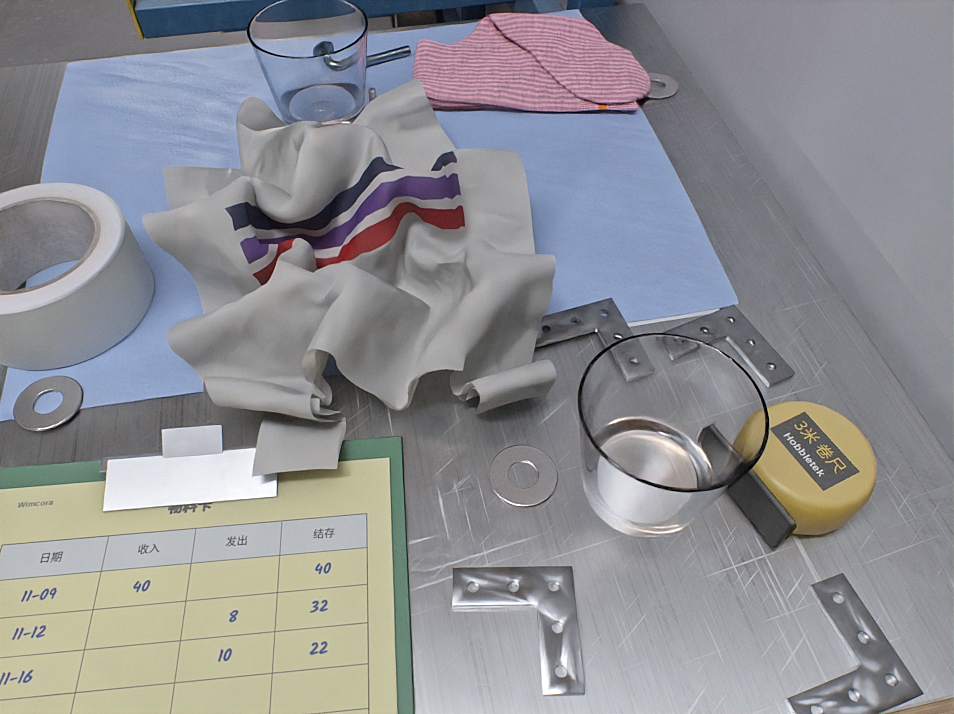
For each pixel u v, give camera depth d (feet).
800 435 1.238
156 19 2.721
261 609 1.160
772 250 1.667
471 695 1.098
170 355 1.474
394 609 1.165
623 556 1.230
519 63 2.029
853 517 1.274
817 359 1.481
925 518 1.274
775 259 1.649
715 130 1.934
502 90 1.958
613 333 1.496
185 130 1.919
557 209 1.740
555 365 1.468
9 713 1.068
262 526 1.244
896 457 1.346
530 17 2.112
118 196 1.762
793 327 1.531
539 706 1.090
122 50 6.948
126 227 1.457
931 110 1.319
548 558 1.227
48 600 1.167
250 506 1.266
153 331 1.511
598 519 1.270
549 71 2.006
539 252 1.653
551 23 2.111
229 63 2.108
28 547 1.220
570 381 1.445
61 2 7.478
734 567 1.219
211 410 1.400
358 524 1.247
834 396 1.426
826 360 1.479
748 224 1.718
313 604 1.165
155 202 1.750
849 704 1.080
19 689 1.088
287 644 1.128
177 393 1.418
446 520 1.267
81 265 1.385
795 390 1.435
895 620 1.168
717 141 1.906
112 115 1.957
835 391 1.434
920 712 0.709
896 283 1.476
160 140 1.893
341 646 1.127
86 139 1.894
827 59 1.574
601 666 1.124
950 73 1.265
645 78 2.022
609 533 1.254
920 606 1.182
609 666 1.124
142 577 1.190
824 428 1.248
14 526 1.242
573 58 2.045
